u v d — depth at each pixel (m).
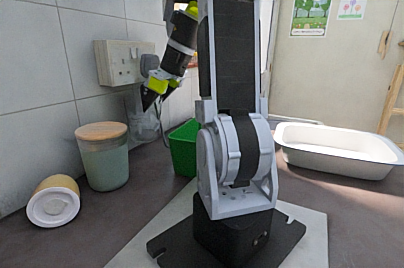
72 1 0.375
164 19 0.451
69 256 0.277
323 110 2.364
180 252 0.263
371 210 0.371
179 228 0.298
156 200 0.382
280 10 2.235
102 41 0.414
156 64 0.508
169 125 0.719
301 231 0.298
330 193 0.413
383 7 1.911
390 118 2.142
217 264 0.249
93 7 0.412
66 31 0.375
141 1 0.518
